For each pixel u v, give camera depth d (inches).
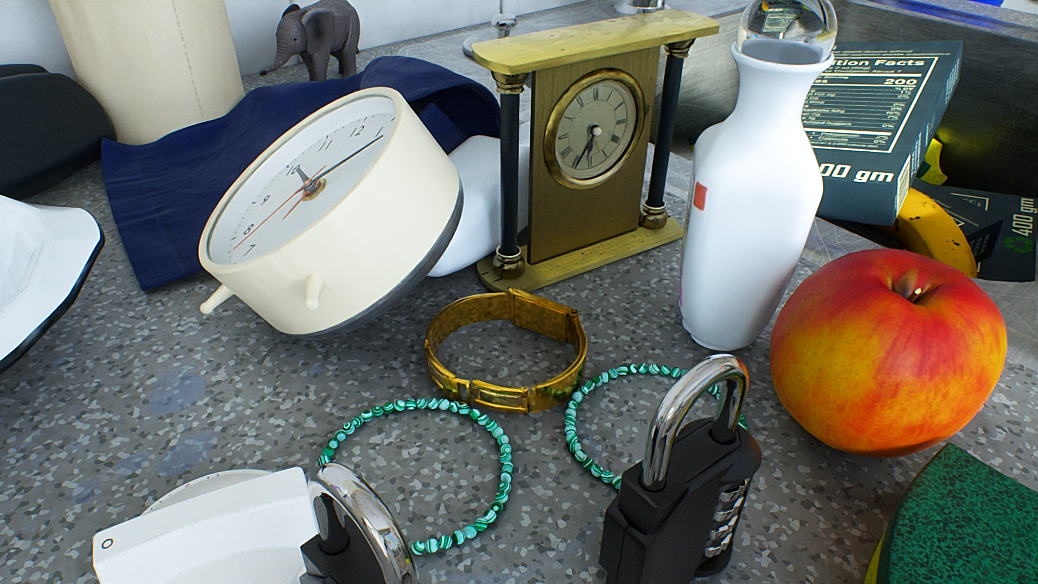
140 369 11.02
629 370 10.98
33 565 8.32
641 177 13.45
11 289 11.13
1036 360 11.21
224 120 17.35
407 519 8.88
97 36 15.69
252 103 17.33
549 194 12.44
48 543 8.56
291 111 16.93
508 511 8.99
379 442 9.88
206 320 12.00
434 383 10.84
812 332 8.74
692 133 28.83
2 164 14.51
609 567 7.61
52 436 9.91
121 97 16.48
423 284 12.89
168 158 16.50
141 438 9.90
